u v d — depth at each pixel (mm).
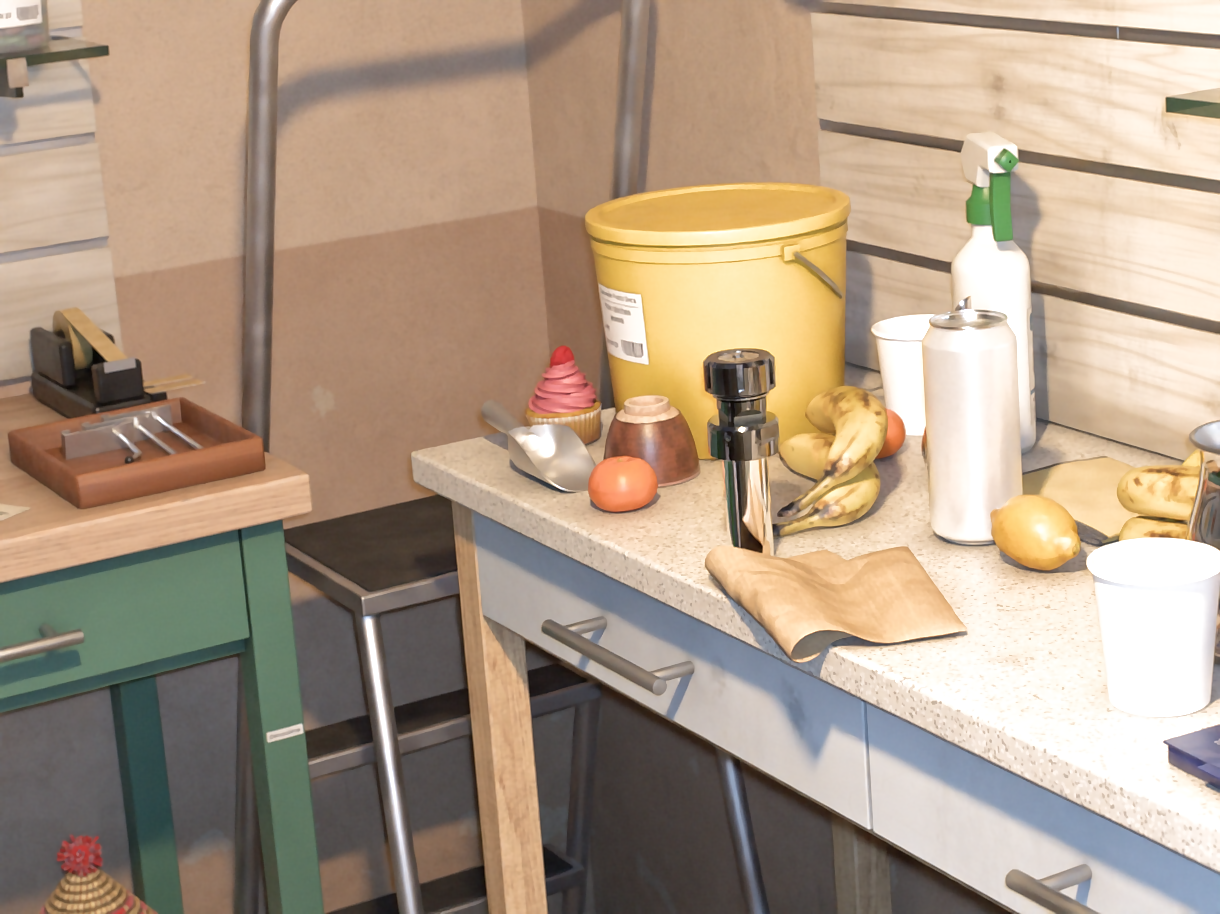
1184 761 1369
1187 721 1440
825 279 2023
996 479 1759
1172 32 1880
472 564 2120
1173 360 1926
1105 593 1445
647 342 2031
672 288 2003
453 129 2776
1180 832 1330
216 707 2736
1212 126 1844
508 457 2090
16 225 2523
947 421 1755
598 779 2964
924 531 1818
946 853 1572
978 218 1971
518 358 2861
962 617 1636
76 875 2383
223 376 2683
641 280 2016
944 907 2369
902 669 1553
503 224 2825
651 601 1854
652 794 2852
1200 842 1317
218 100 2632
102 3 2553
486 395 2847
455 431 2834
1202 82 1846
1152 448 1965
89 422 2330
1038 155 2042
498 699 2145
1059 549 1690
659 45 2550
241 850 2608
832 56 2253
